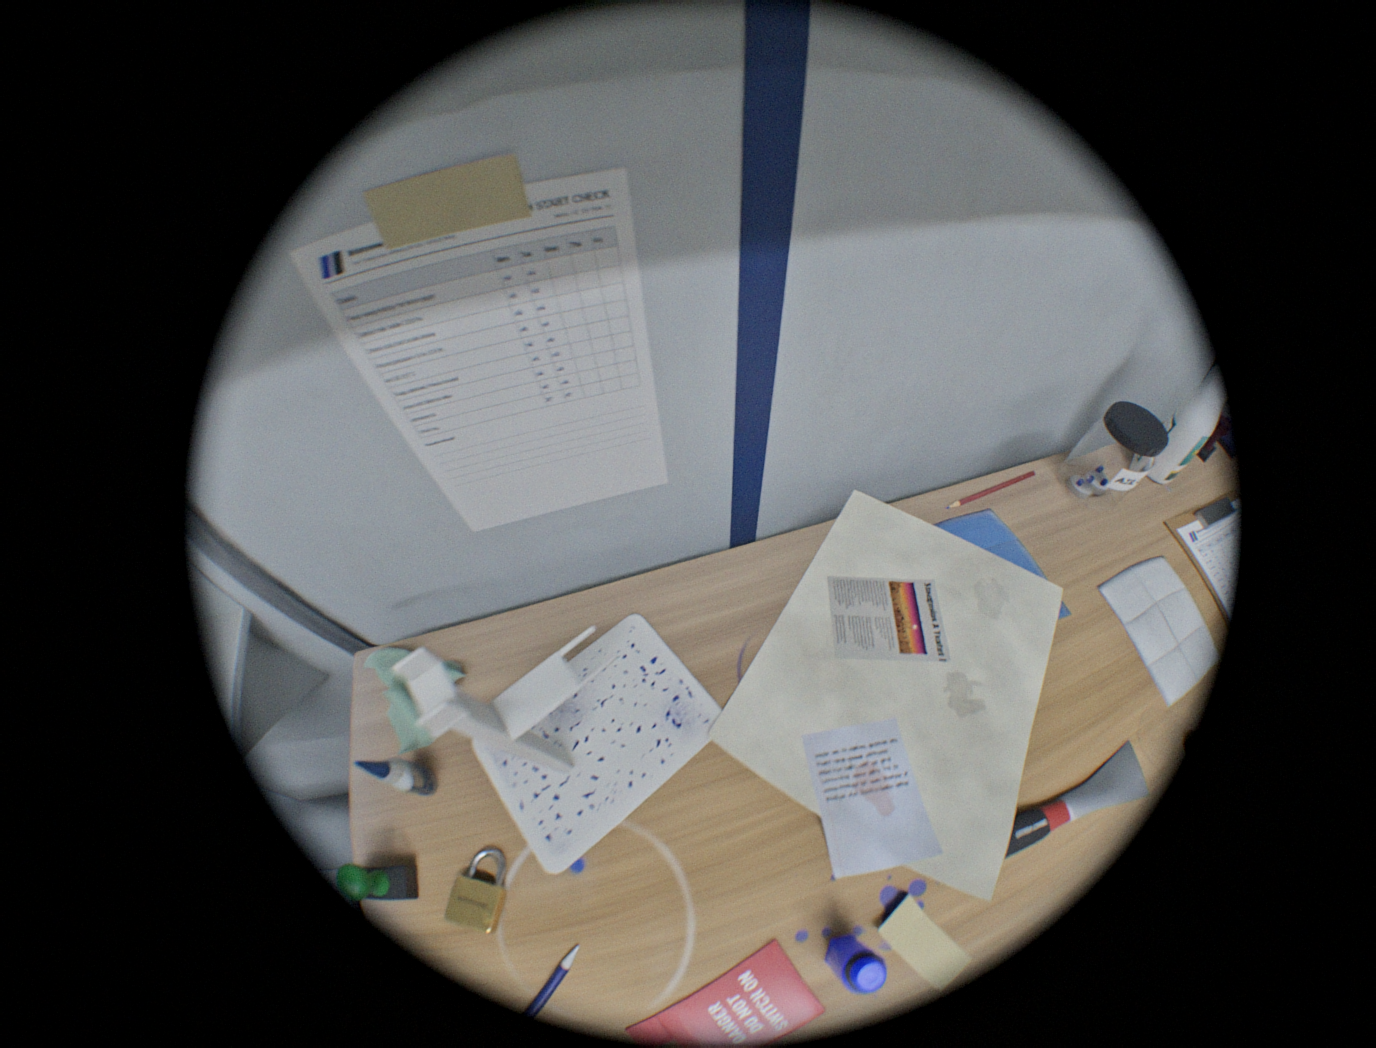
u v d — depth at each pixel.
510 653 0.438
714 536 0.620
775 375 0.426
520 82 0.206
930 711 0.400
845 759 0.379
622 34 0.201
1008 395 0.573
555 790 0.362
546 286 0.300
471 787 0.368
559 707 0.401
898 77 0.251
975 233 0.364
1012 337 0.485
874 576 0.481
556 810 0.353
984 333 0.467
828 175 0.296
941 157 0.303
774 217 0.308
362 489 0.378
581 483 0.459
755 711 0.404
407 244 0.249
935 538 0.507
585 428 0.407
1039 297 0.447
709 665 0.430
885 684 0.416
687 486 0.517
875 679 0.418
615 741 0.385
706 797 0.366
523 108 0.217
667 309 0.343
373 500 0.391
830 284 0.368
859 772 0.373
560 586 0.599
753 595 0.471
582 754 0.379
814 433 0.513
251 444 0.305
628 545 0.573
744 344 0.388
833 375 0.451
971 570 0.482
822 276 0.360
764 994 0.281
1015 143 0.303
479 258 0.271
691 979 0.290
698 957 0.299
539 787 0.363
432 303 0.282
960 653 0.430
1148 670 0.409
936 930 0.300
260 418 0.293
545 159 0.241
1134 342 0.565
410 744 0.372
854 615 0.455
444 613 0.565
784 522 0.649
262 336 0.252
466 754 0.383
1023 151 0.310
